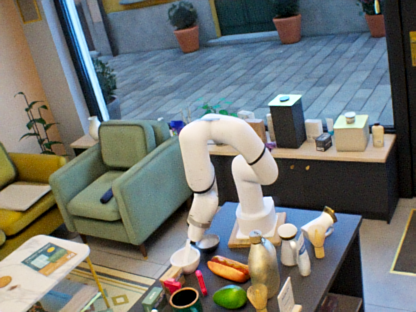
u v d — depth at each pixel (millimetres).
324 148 2897
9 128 3967
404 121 2829
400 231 2779
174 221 3489
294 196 3142
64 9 3849
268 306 1374
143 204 3007
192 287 1530
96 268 3159
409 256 2559
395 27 2599
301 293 1389
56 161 3463
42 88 4234
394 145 2874
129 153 3256
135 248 3284
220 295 1381
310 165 2968
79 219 3246
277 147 3098
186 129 1430
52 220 3431
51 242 2746
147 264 3085
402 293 2334
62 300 2669
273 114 2996
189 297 1430
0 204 3325
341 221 1660
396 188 2981
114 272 3075
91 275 3098
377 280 2466
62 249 2640
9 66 3932
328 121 3011
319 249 1499
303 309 1329
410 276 2425
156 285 1579
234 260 1607
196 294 1399
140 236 3007
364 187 2840
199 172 1450
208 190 1482
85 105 4214
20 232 3236
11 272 2545
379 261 2594
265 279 1365
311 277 1441
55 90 4162
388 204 2817
